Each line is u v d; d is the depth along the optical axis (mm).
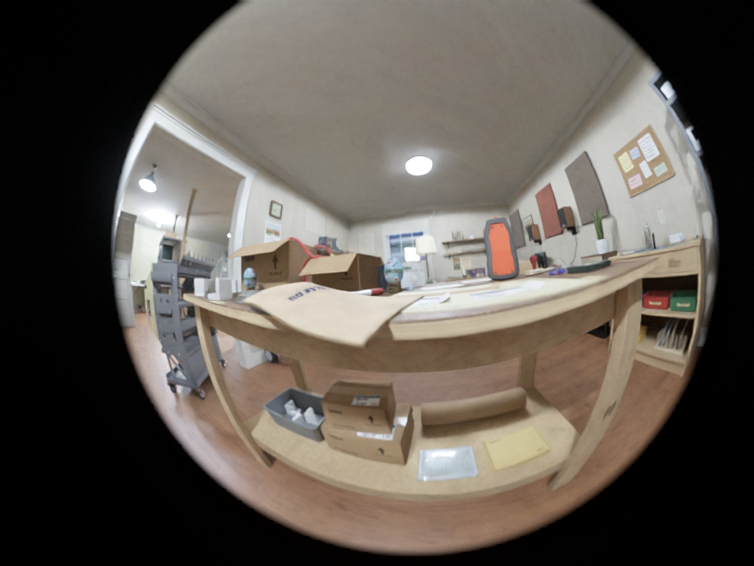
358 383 502
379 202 3500
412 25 510
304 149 1610
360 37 558
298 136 1382
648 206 551
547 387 738
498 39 549
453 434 432
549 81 792
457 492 157
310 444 320
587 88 649
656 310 340
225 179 1475
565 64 534
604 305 205
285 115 1053
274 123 1083
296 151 1596
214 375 233
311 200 2674
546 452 193
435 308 208
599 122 822
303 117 1164
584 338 1110
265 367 1132
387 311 196
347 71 832
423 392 1044
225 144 885
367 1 274
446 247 3864
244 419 386
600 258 1050
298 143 1483
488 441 340
